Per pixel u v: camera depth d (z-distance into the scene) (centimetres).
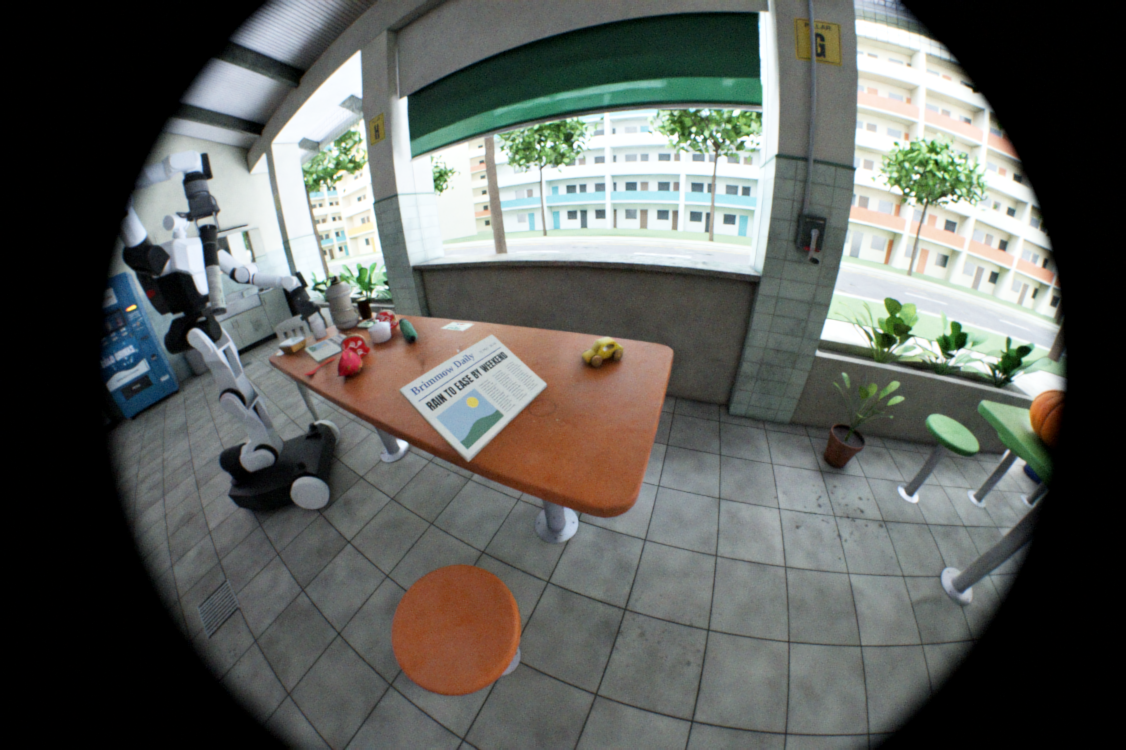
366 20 114.9
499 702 54.6
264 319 335.9
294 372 84.8
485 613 48.9
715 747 39.9
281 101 186.3
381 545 98.9
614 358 83.4
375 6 107.3
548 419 61.7
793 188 104.9
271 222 332.1
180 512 80.4
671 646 69.1
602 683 60.6
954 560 60.9
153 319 181.7
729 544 99.8
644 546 103.6
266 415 105.5
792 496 115.0
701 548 100.1
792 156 97.9
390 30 120.8
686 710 50.9
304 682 44.5
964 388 99.6
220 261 77.7
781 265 124.1
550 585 90.7
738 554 95.2
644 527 111.4
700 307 160.3
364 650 60.8
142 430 130.9
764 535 100.5
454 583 54.3
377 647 63.0
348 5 103.8
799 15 61.6
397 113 160.0
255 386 218.7
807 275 120.6
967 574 48.0
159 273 44.9
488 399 61.0
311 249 321.6
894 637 49.3
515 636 45.0
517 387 67.3
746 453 143.7
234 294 300.4
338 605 72.3
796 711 42.5
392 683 53.8
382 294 268.5
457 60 130.1
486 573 57.2
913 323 115.2
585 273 176.9
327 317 155.3
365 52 130.8
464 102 147.7
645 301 171.4
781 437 151.4
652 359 84.6
